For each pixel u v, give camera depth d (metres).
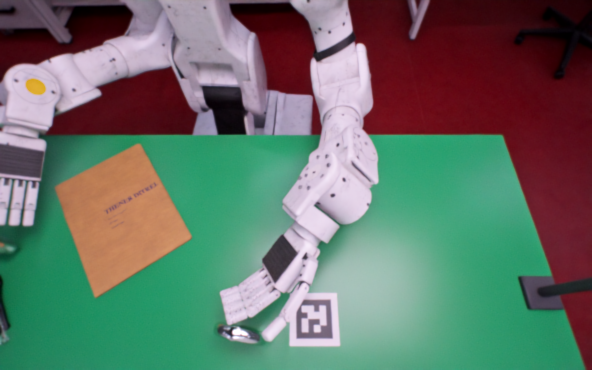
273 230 0.633
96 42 2.116
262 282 0.474
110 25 2.196
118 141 0.745
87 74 0.643
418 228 0.628
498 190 0.662
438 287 0.575
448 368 0.516
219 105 0.889
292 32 2.116
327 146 0.509
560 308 0.543
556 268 1.362
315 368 0.520
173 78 1.944
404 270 0.591
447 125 1.729
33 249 0.627
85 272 0.603
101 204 0.663
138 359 0.533
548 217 1.470
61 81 0.609
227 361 0.528
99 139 0.749
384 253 0.606
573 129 1.697
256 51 0.772
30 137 0.585
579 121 1.720
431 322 0.548
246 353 0.533
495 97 1.813
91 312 0.569
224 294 0.479
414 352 0.528
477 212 0.641
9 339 0.552
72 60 0.622
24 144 0.574
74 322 0.562
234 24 0.721
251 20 2.185
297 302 0.384
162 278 0.594
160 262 0.609
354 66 0.649
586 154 1.623
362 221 0.638
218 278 0.592
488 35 2.057
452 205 0.649
